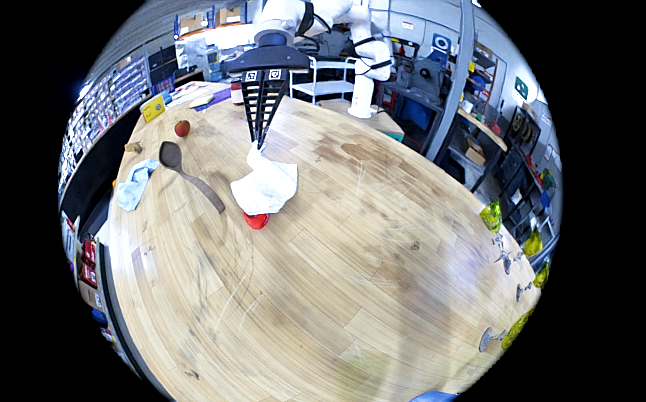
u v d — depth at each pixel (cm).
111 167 121.7
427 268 22.4
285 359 13.9
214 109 65.4
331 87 171.9
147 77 196.5
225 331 15.6
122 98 159.3
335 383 10.9
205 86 114.4
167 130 56.2
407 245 25.7
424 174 38.4
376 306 19.3
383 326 17.0
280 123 51.8
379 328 16.8
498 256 20.0
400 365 11.5
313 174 36.4
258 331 16.6
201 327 15.1
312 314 18.9
